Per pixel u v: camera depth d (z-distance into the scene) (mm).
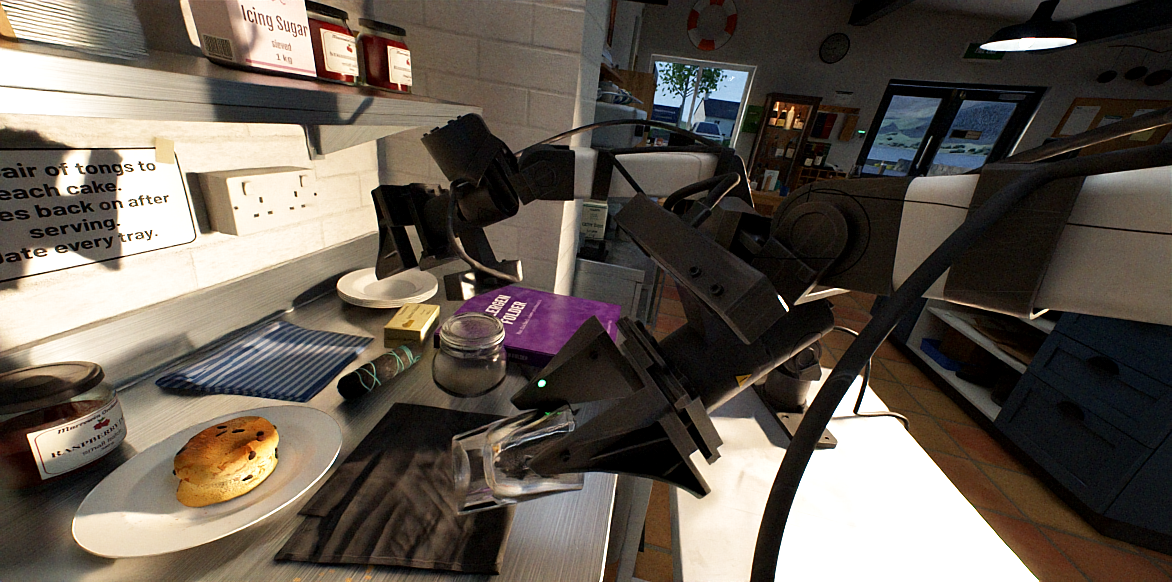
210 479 445
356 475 503
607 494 523
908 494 603
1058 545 1802
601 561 450
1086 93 5468
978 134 5804
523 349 737
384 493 484
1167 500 1788
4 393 447
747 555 477
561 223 996
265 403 593
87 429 472
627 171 517
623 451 258
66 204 527
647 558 1419
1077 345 1991
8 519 448
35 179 505
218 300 684
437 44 908
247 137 695
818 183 235
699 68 6015
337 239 908
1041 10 3268
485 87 921
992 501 1941
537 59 886
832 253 225
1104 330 1921
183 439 512
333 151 808
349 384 600
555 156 485
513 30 876
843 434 694
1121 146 5585
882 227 214
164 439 508
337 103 498
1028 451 2107
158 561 417
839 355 2949
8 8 320
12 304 512
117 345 584
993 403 2450
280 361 669
